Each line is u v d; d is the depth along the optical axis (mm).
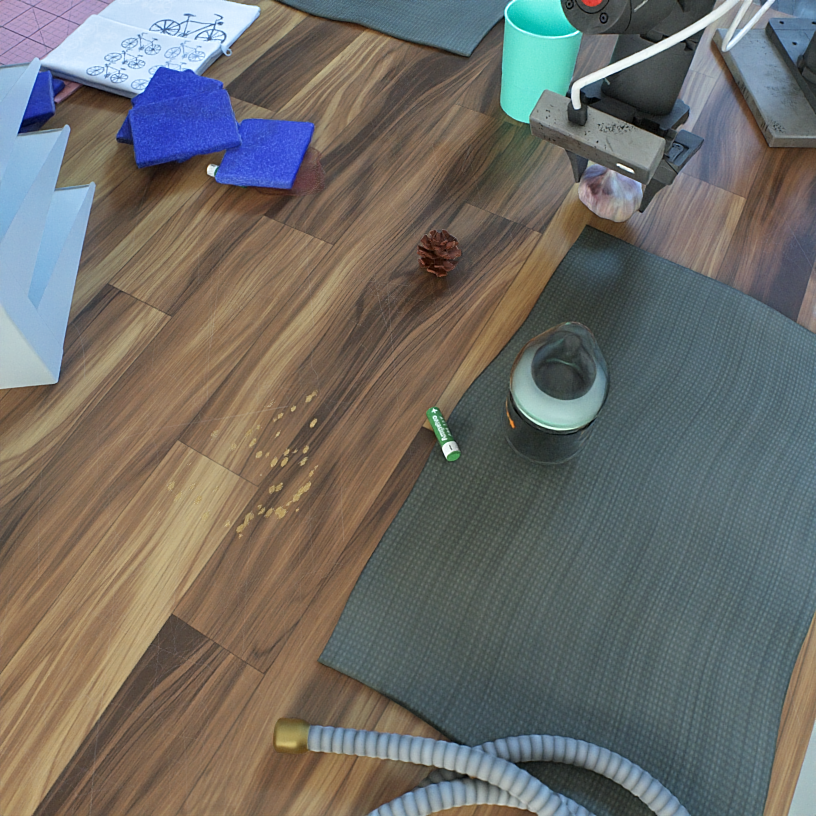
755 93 697
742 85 714
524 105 671
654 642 442
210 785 404
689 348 553
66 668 436
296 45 760
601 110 466
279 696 430
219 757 412
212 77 733
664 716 419
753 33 753
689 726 416
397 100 708
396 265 598
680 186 646
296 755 413
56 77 739
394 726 421
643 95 496
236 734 418
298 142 658
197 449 514
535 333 558
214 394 537
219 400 534
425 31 766
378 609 453
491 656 440
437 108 701
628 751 410
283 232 618
